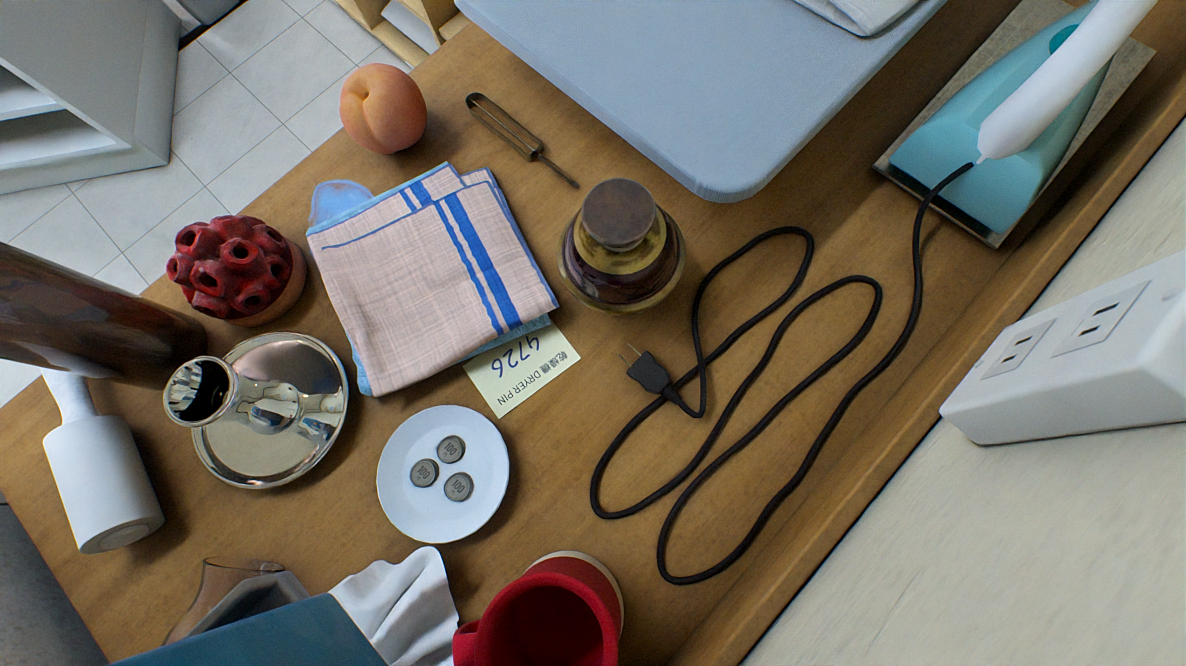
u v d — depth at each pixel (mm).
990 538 213
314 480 440
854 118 508
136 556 431
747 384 437
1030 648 157
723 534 411
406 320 453
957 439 307
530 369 455
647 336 459
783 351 448
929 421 348
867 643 228
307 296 487
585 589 309
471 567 414
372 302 458
